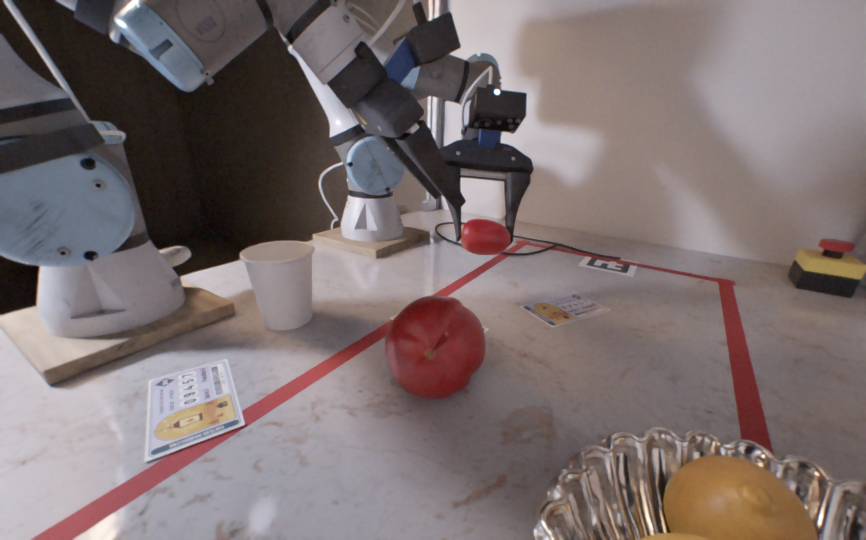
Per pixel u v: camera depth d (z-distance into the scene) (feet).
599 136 2.676
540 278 2.002
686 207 2.526
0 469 0.829
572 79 2.656
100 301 1.257
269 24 1.050
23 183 0.786
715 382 1.204
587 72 2.592
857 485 0.640
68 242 0.859
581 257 2.359
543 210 3.070
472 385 1.151
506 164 1.719
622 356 1.327
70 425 0.952
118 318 1.257
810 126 2.089
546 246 2.555
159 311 1.357
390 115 1.094
